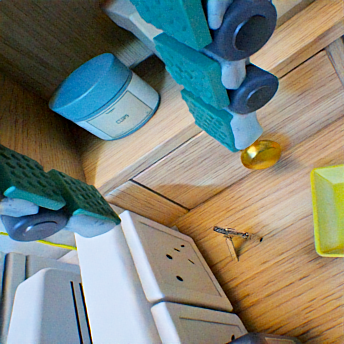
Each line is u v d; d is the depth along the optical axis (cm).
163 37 7.7
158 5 5.9
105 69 24.6
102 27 34.7
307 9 24.2
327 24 21.8
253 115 9.4
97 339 16.4
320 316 20.3
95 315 17.4
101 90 24.3
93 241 21.4
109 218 10.1
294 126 27.5
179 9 5.3
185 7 5.2
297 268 22.9
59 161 27.2
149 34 21.8
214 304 20.8
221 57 6.6
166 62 8.2
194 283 21.4
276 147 24.5
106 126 26.9
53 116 35.7
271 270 23.8
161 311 16.4
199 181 29.1
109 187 26.4
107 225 10.2
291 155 29.1
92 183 26.8
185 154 26.1
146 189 27.9
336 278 21.1
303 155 28.4
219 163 28.1
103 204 10.9
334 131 28.1
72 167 28.1
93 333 16.8
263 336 15.0
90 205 9.5
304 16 23.9
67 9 32.6
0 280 38.8
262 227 26.4
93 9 33.2
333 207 23.3
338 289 20.6
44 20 32.7
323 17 22.5
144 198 28.6
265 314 22.2
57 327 28.3
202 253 28.2
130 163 25.4
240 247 26.5
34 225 8.1
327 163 26.6
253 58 24.4
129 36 36.2
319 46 22.3
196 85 7.9
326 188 24.2
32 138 27.1
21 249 59.8
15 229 7.9
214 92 7.5
